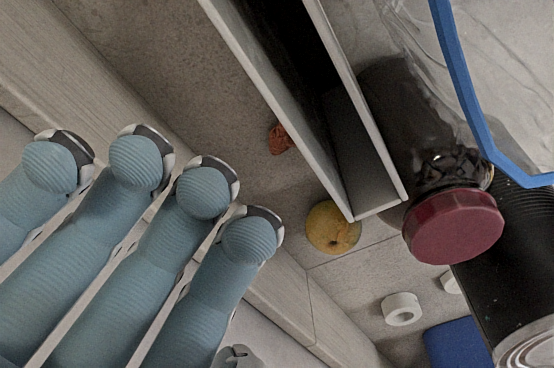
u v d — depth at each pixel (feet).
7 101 0.702
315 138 0.723
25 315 0.292
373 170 0.786
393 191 0.728
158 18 0.935
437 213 0.716
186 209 0.316
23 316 0.291
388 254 1.661
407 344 2.295
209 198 0.290
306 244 1.575
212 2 0.464
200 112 1.121
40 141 0.241
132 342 0.337
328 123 0.956
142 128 0.272
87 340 0.315
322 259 1.653
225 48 0.997
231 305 0.374
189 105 1.103
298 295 1.501
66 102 0.795
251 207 0.305
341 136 0.901
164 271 0.375
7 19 0.743
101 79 0.935
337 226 1.285
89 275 0.339
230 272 0.350
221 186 0.292
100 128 0.857
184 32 0.962
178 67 1.024
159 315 0.885
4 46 0.710
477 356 1.946
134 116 0.996
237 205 1.337
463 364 1.956
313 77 1.012
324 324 1.630
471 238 0.767
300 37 0.937
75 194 0.302
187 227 0.350
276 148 1.168
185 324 0.352
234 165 1.265
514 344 0.791
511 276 0.840
